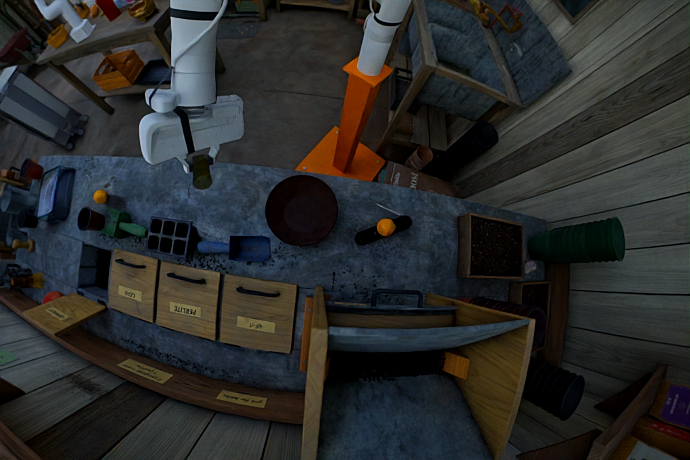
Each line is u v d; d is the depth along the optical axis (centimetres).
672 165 21.4
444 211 59.9
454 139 148.4
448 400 30.1
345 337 20.3
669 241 22.7
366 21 45.6
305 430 16.6
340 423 25.3
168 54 81.7
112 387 26.3
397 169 124.6
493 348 27.8
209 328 43.7
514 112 87.4
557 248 50.1
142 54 139.7
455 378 34.6
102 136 120.7
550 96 63.9
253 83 150.9
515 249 57.2
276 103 150.6
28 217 31.5
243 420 34.2
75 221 40.4
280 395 42.7
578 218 54.4
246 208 51.5
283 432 33.5
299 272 51.0
